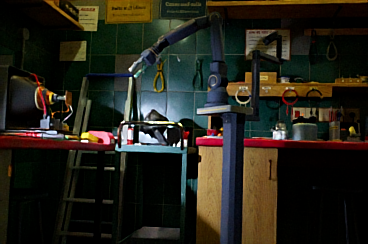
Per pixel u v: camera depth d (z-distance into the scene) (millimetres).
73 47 2994
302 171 2700
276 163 2171
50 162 2957
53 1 2499
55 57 3011
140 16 2936
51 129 2024
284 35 2773
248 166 2191
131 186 2857
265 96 2769
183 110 2843
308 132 2198
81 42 2988
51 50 2993
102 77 2947
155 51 2080
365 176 2639
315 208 2430
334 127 2160
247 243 2163
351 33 2701
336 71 2713
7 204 1366
